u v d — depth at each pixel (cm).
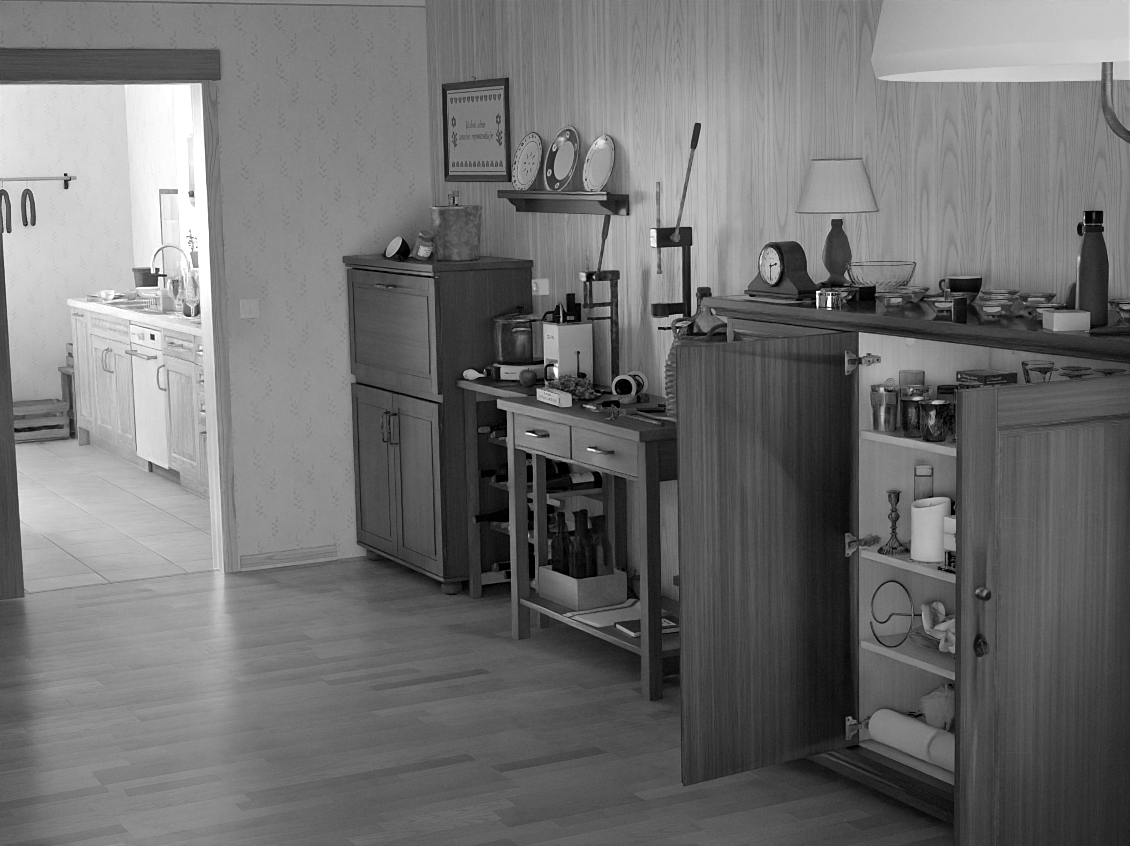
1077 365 494.6
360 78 823.2
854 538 507.6
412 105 835.6
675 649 617.7
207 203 798.2
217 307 804.6
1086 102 488.2
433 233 769.3
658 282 680.5
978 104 524.2
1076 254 495.8
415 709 611.0
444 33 818.6
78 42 766.8
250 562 822.8
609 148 701.0
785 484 493.0
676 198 665.3
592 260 721.4
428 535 771.2
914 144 549.6
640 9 675.9
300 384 825.9
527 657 671.0
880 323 483.8
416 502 779.1
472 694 626.5
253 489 821.3
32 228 1234.3
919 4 129.3
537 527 705.9
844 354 499.4
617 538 709.8
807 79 592.3
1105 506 397.2
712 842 488.1
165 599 771.9
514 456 686.3
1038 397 384.3
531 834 496.6
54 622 737.3
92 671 665.0
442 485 757.2
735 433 482.4
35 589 795.2
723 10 630.0
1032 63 121.8
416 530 781.5
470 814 512.7
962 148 531.5
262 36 801.3
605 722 592.6
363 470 826.8
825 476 500.1
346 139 823.3
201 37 789.5
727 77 631.2
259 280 812.3
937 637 499.1
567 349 705.1
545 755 561.5
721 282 644.6
